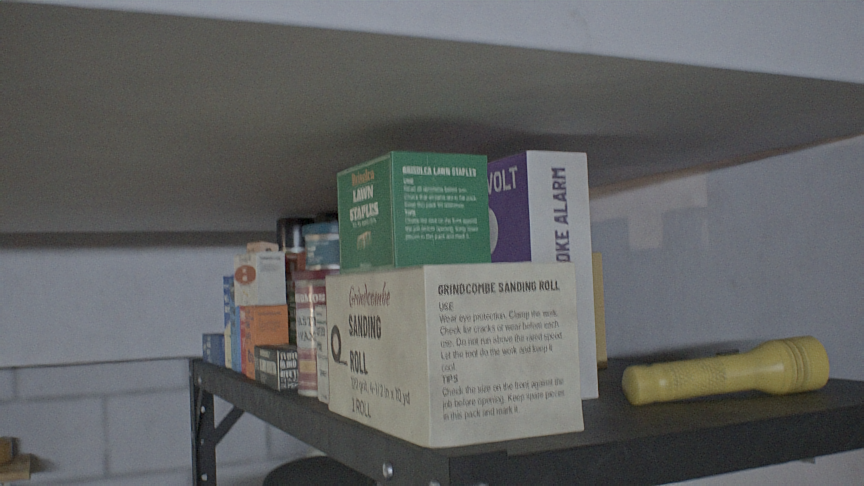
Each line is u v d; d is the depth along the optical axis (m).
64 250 1.481
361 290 0.618
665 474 0.525
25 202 1.027
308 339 0.799
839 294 0.771
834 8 0.546
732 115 0.653
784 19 0.526
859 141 0.749
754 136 0.755
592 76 0.514
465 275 0.524
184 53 0.431
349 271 0.679
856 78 0.551
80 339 1.482
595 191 1.115
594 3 0.464
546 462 0.490
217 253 1.593
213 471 1.292
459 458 0.465
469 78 0.508
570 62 0.480
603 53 0.466
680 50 0.488
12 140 0.637
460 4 0.429
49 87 0.485
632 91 0.559
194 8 0.373
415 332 0.526
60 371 2.041
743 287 0.879
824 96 0.593
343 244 0.691
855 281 0.755
